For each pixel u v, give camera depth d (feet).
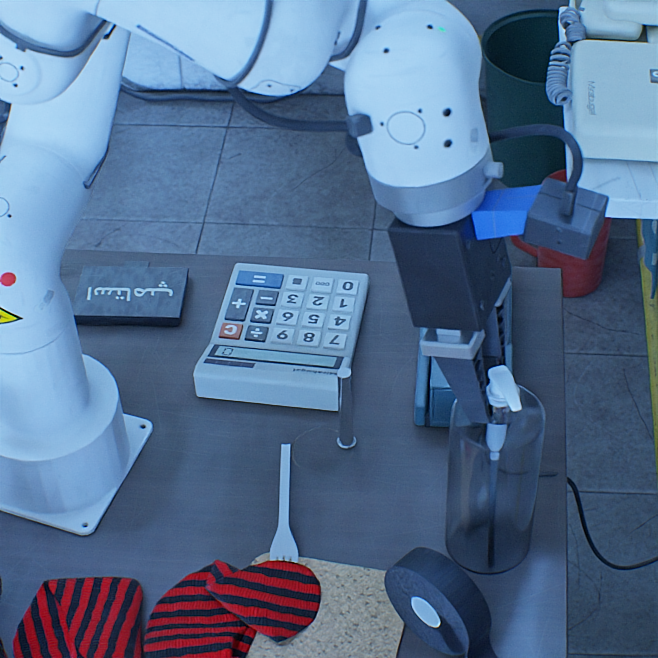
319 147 8.732
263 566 3.524
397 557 3.639
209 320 4.311
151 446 3.945
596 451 6.874
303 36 2.663
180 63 9.082
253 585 3.489
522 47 8.352
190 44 2.695
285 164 8.618
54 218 3.359
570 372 7.273
